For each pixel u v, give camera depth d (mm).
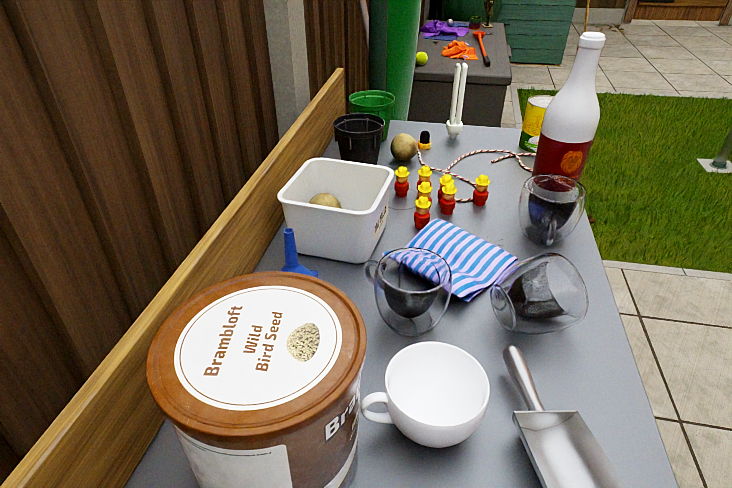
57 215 479
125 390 443
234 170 849
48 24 443
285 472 359
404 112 2133
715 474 1370
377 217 721
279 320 401
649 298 1943
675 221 2386
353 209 827
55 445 368
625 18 5684
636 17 5676
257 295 425
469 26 3128
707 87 3946
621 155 2970
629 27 5601
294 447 345
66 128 469
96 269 545
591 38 697
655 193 2580
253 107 917
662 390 1590
